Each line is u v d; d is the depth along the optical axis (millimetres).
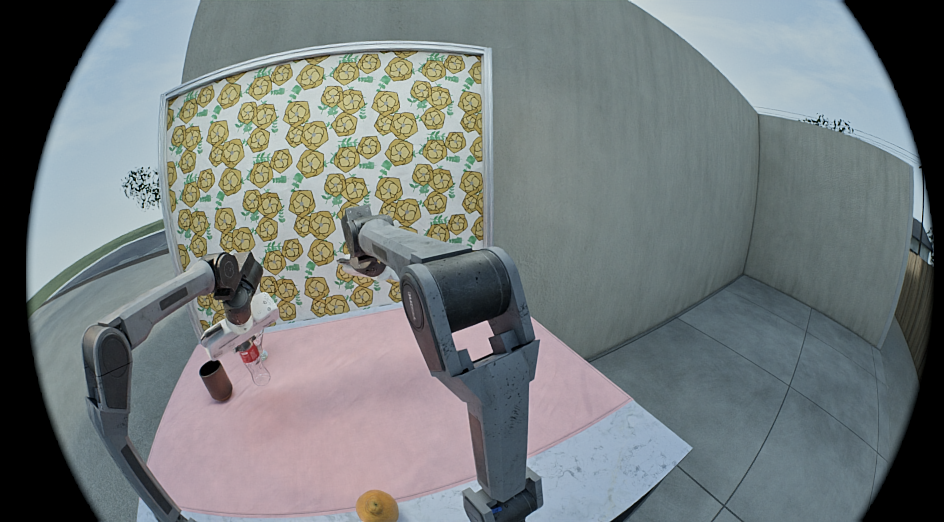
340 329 912
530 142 1363
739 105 2241
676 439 467
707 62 1759
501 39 1107
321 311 975
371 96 804
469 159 1025
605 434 522
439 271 218
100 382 74
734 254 3136
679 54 1576
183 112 496
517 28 1108
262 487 348
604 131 1519
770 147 2628
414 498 402
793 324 2105
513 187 1411
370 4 819
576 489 410
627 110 1538
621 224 1817
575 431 540
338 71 723
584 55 1294
